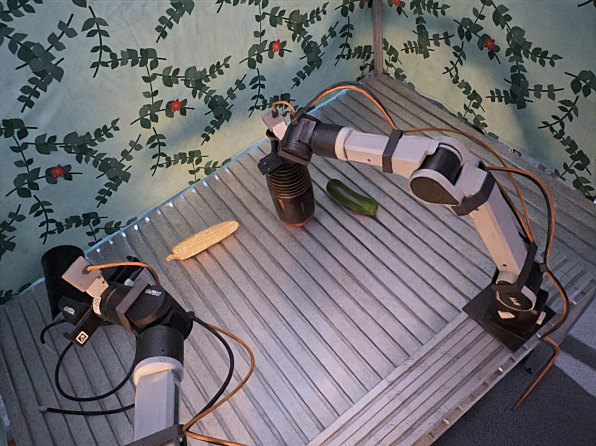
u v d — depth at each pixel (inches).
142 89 42.65
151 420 19.75
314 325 41.16
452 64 49.83
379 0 52.45
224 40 44.84
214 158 52.93
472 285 41.19
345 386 37.68
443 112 54.32
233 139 53.18
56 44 36.20
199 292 45.41
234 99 49.97
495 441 64.76
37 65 36.28
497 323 36.84
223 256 46.91
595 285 39.57
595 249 41.85
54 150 41.12
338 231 46.65
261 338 41.17
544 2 37.42
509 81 44.80
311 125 32.33
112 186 47.03
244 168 54.25
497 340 36.39
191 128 48.47
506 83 45.22
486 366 35.43
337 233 46.53
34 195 42.60
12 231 43.22
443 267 42.63
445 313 40.04
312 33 50.68
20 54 35.08
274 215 49.05
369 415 34.61
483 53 45.53
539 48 40.18
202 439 19.12
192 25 41.99
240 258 46.47
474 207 28.11
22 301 47.27
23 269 46.71
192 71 44.67
